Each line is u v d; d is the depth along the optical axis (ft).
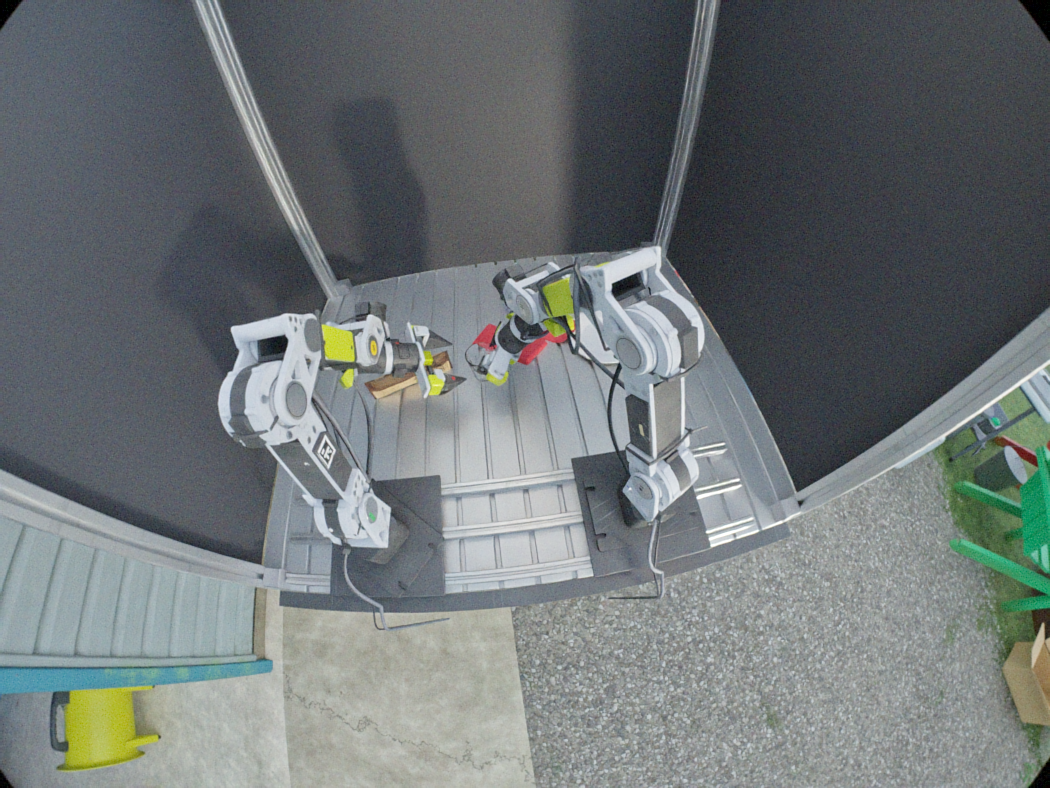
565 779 2.359
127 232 0.833
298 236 2.367
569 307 1.188
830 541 3.547
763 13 0.913
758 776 1.999
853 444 1.257
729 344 2.336
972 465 3.601
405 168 2.214
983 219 0.441
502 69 1.678
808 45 0.802
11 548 0.710
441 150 2.144
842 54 0.674
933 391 0.784
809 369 1.548
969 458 3.701
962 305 0.605
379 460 2.014
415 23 1.317
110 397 0.809
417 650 3.302
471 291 2.873
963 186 0.471
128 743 1.504
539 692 3.003
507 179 2.430
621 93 1.857
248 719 2.519
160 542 0.881
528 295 1.417
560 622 3.464
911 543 3.191
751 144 1.517
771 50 1.018
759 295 1.885
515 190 2.523
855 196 0.968
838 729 2.055
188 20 0.724
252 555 1.561
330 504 1.194
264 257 1.974
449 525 1.777
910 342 0.875
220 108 1.232
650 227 2.925
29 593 0.741
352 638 3.347
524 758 2.539
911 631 2.457
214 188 1.368
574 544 1.690
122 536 0.719
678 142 2.118
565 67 1.690
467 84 1.743
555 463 1.999
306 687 2.917
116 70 0.500
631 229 2.939
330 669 3.092
